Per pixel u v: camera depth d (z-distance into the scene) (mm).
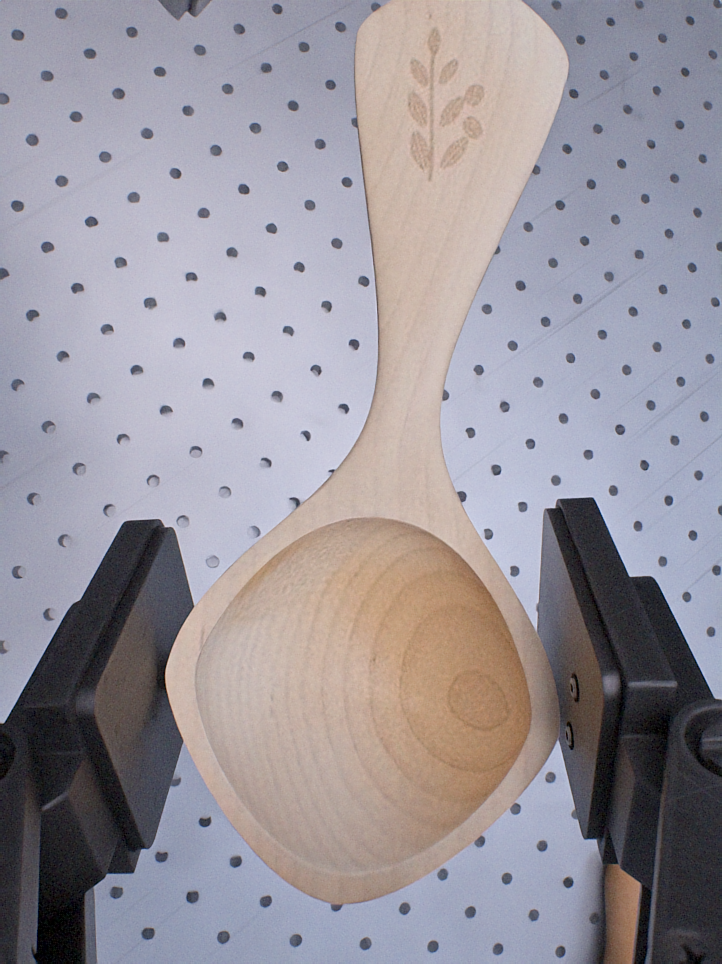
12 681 350
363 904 374
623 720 81
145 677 101
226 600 110
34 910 68
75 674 86
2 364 361
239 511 379
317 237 400
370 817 108
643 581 105
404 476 117
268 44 404
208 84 395
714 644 428
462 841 100
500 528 407
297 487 386
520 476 412
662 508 429
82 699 85
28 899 68
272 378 388
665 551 427
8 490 357
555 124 437
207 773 102
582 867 400
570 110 440
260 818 101
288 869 98
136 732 96
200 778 363
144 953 351
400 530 117
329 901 97
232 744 108
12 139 372
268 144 399
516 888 391
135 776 95
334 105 409
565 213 433
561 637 104
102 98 383
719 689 426
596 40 448
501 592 112
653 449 431
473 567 113
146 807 98
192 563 372
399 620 125
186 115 400
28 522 357
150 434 373
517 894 391
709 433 440
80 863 86
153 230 382
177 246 384
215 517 376
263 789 106
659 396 435
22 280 367
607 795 89
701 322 445
